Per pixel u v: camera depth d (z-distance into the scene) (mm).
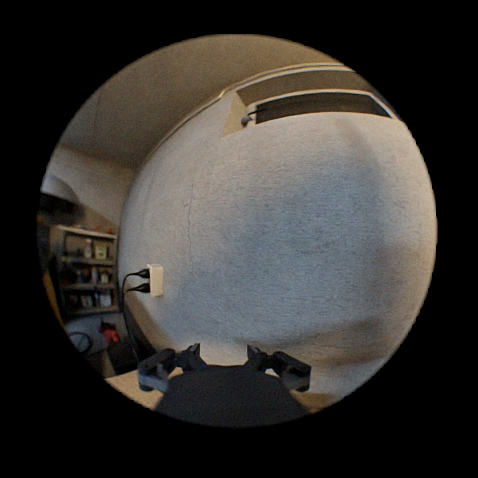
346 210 134
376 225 104
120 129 609
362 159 116
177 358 69
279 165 201
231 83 419
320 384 71
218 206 261
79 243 753
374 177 105
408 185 60
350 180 131
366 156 111
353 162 127
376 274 94
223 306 215
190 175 348
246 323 185
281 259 178
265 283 183
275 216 193
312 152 169
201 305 245
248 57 209
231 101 350
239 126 415
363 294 99
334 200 146
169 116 664
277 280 175
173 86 381
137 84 246
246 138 255
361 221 119
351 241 125
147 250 450
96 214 993
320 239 152
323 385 66
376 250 100
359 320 90
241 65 272
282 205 190
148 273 315
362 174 119
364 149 111
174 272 313
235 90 372
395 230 82
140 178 879
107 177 1057
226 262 228
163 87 364
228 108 342
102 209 1073
